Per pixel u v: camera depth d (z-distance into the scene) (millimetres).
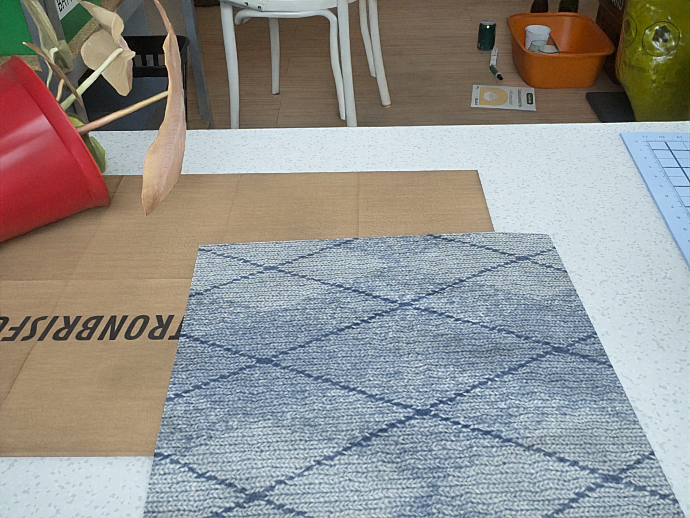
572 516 267
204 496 278
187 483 282
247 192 461
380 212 438
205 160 505
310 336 347
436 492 276
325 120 2205
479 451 289
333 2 1780
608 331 351
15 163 372
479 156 499
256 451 292
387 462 287
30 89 375
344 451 291
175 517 271
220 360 335
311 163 497
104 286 385
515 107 2232
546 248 406
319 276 386
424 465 285
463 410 306
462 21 2930
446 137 524
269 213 440
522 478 280
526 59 2321
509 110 2229
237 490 279
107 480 287
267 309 364
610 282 382
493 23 2563
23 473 291
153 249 412
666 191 451
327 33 2853
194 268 394
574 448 290
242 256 402
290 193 459
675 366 331
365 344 341
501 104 2252
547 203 448
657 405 312
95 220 439
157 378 328
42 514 275
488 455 288
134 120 1557
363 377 324
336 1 1783
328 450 292
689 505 272
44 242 421
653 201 446
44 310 370
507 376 322
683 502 273
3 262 405
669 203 439
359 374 326
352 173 478
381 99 2252
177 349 342
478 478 280
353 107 1933
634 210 438
